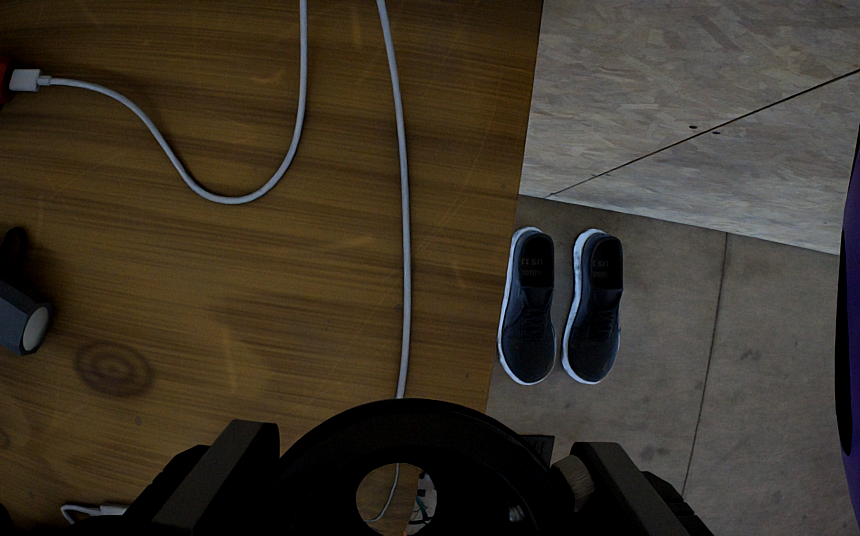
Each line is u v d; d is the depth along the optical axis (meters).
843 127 0.444
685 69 0.415
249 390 0.308
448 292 0.317
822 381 1.254
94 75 0.302
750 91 0.426
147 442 0.303
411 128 0.316
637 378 1.213
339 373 0.312
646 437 1.214
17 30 0.296
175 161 0.301
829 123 0.446
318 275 0.312
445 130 0.318
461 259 0.318
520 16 0.322
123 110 0.303
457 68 0.319
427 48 0.317
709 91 0.448
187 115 0.306
